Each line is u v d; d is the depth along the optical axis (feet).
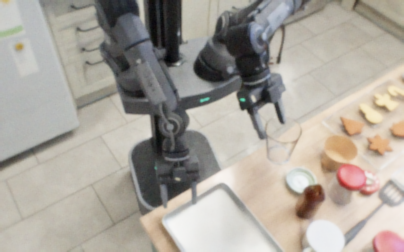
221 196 3.804
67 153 7.599
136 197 6.761
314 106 8.742
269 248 3.484
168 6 4.052
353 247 3.531
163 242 3.478
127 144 7.809
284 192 3.871
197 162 3.122
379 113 4.552
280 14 2.823
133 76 4.080
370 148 4.175
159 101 2.932
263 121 8.379
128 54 2.882
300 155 4.179
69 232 6.556
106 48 3.671
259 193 3.851
